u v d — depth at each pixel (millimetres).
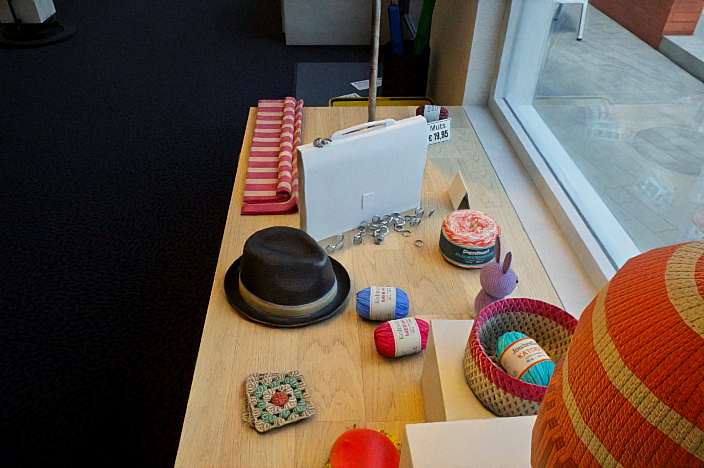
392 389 974
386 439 826
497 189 1500
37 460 1331
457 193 1421
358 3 3564
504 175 1559
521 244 1309
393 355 1004
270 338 1063
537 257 1272
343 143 1196
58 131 2671
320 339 1063
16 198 2212
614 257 1199
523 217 1397
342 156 1202
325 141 1169
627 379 282
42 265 1894
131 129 2702
